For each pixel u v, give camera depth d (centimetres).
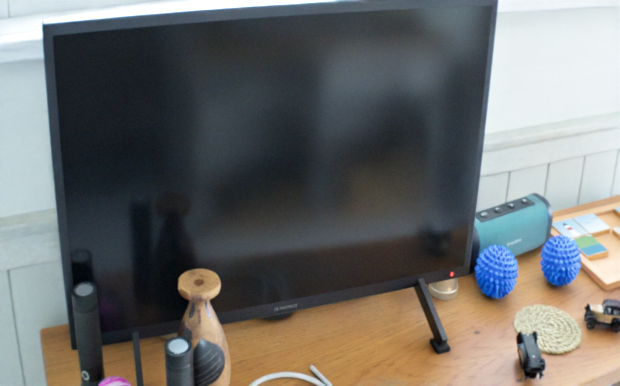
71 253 82.6
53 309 101.6
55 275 100.1
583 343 99.0
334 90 87.1
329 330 100.3
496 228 111.4
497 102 123.1
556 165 132.7
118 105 78.9
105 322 86.9
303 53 84.2
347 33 85.2
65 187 79.8
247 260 90.7
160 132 81.5
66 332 97.0
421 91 91.1
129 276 86.0
